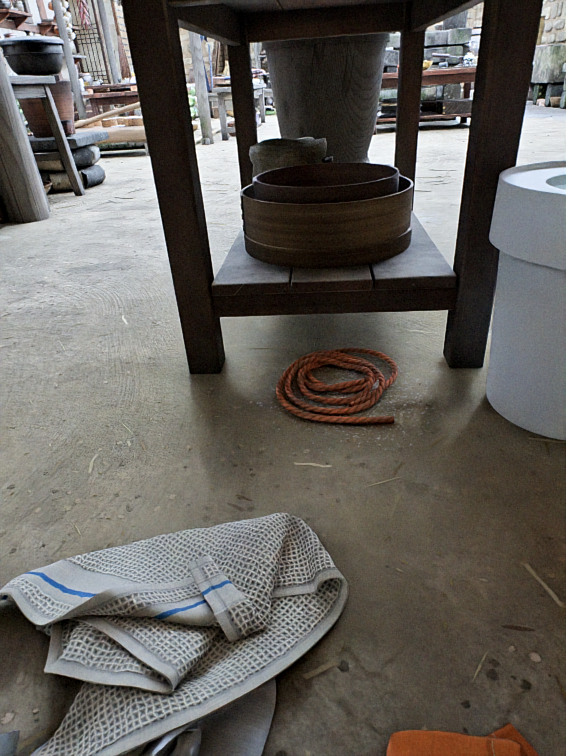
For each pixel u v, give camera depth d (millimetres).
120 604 421
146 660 386
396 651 425
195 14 793
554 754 355
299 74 1389
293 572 490
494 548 509
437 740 355
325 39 1316
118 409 774
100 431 726
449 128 4113
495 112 623
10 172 1862
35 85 2099
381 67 1448
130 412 765
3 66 1763
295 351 904
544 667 406
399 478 605
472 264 725
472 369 813
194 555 506
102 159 3690
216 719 380
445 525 539
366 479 607
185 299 780
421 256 823
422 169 2488
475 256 718
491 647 423
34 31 6599
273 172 938
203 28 845
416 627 442
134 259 1455
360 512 562
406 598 467
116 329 1035
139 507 589
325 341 931
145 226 1798
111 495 610
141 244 1592
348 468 626
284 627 440
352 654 425
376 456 642
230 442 686
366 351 867
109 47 4890
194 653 404
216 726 377
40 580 479
